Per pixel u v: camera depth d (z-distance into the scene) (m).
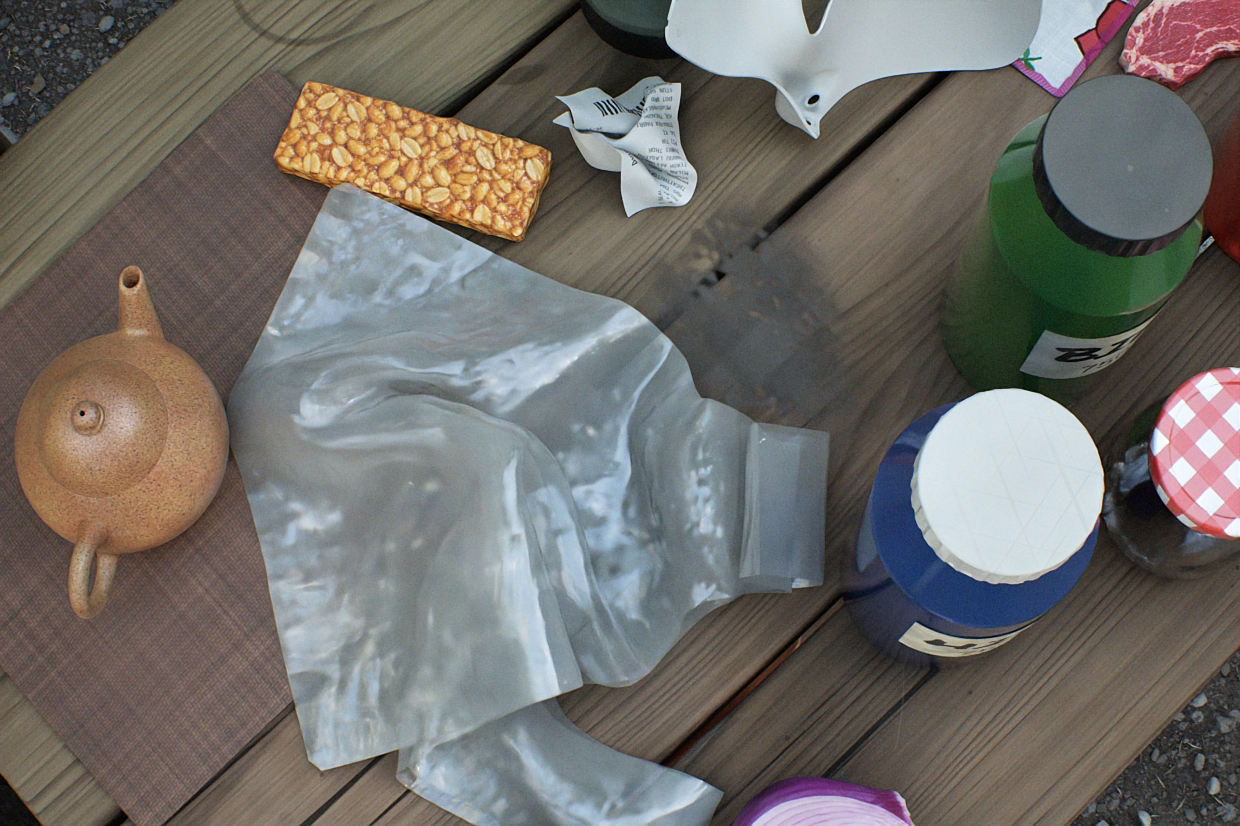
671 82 0.849
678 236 0.831
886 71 0.845
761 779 0.775
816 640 0.789
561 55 0.853
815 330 0.819
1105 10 0.850
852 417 0.811
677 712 0.783
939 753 0.776
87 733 0.783
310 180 0.839
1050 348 0.712
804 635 1.388
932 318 0.820
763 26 0.791
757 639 0.789
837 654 0.787
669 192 0.833
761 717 0.782
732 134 0.842
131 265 0.832
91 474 0.737
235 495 0.806
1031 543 0.591
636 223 0.833
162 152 0.847
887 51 0.840
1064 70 0.845
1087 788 0.771
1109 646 0.785
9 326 0.827
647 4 0.804
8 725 0.787
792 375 0.815
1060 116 0.625
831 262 0.827
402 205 0.829
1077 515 0.593
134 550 0.767
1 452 0.813
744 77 0.848
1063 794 0.770
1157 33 0.839
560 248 0.831
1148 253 0.629
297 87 0.853
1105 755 0.774
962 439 0.599
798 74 0.821
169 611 0.795
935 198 0.833
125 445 0.737
